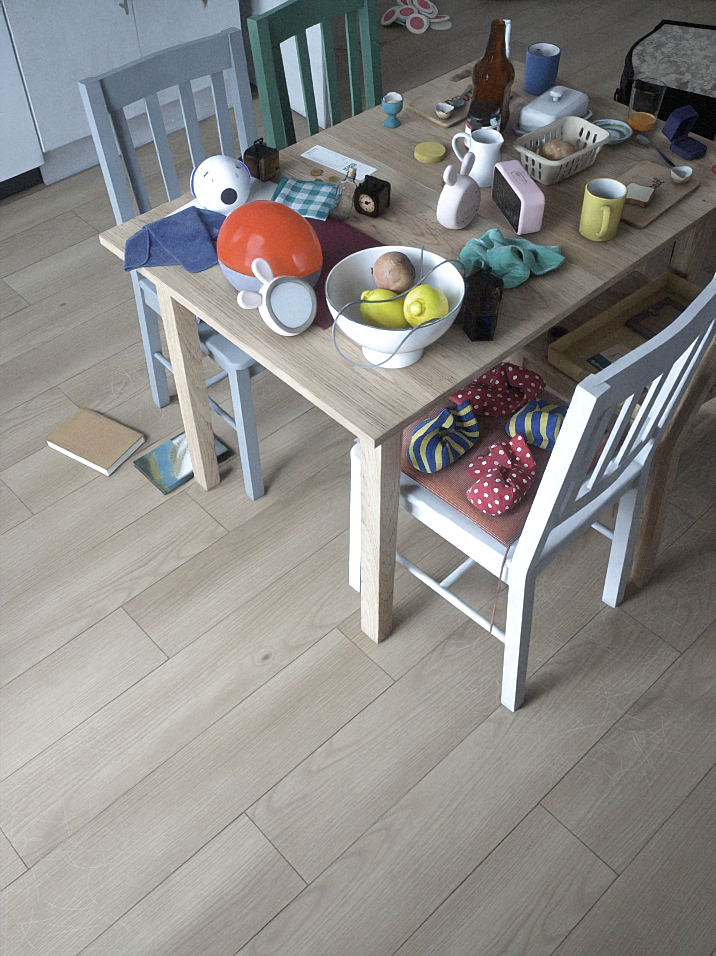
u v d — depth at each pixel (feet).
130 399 8.715
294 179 6.546
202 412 7.318
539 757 6.300
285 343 5.409
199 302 5.677
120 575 7.361
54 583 7.317
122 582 7.315
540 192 5.916
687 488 7.890
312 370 5.248
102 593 7.247
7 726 6.504
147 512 7.790
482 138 6.433
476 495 5.584
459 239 6.088
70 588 7.283
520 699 6.494
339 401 5.076
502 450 5.851
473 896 5.706
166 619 7.078
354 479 6.321
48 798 6.153
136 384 8.853
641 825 5.983
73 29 10.218
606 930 5.566
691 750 6.320
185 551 7.512
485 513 5.649
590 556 7.426
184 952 5.514
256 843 5.938
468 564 6.543
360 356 5.323
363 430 4.925
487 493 5.542
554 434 5.879
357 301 4.939
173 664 6.817
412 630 6.985
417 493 5.911
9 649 6.920
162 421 8.513
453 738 6.400
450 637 6.940
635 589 7.207
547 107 6.867
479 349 5.351
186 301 5.702
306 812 6.068
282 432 8.399
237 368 6.802
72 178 11.359
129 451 8.191
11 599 7.220
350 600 7.174
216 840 5.954
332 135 7.021
